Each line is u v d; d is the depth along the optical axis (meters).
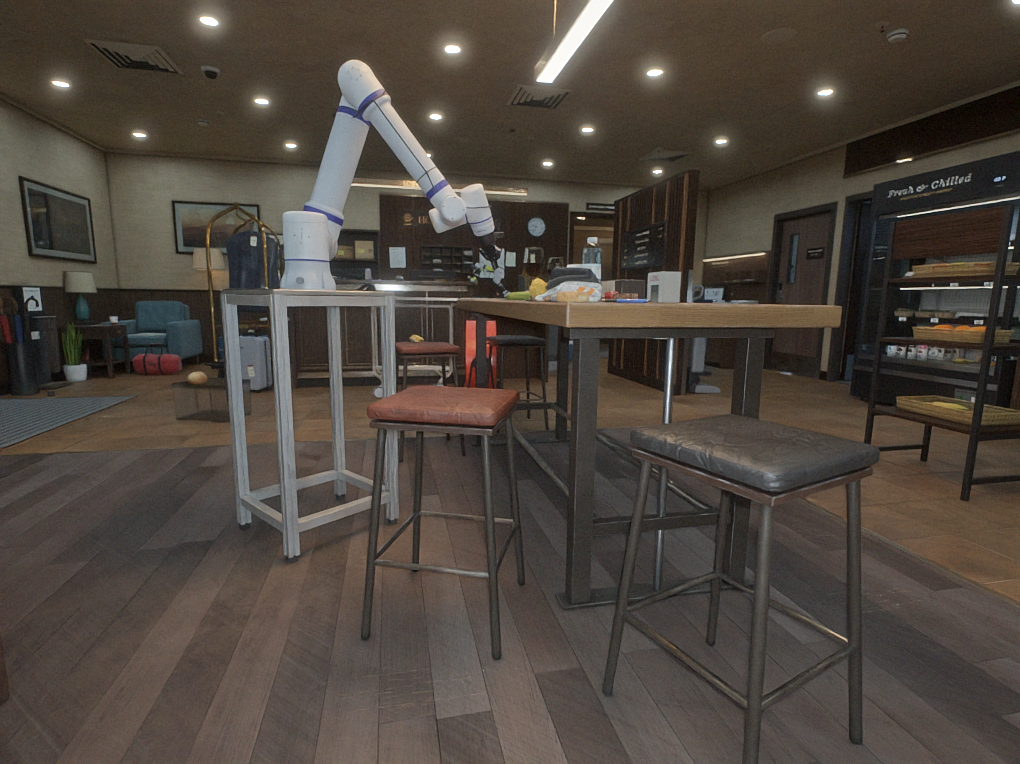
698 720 1.169
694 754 1.082
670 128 5.590
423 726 1.144
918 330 2.777
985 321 4.100
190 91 4.730
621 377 6.340
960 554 1.959
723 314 1.359
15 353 4.714
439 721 1.158
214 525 2.132
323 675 1.294
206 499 2.401
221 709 1.184
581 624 1.510
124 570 1.775
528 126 5.580
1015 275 2.339
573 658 1.367
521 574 1.704
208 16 3.446
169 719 1.155
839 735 1.134
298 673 1.300
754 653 0.906
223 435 3.501
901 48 3.776
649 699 1.229
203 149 6.609
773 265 7.085
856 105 4.877
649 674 1.311
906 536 2.105
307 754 1.071
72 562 1.825
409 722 1.154
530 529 2.130
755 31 3.563
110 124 5.677
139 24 3.567
